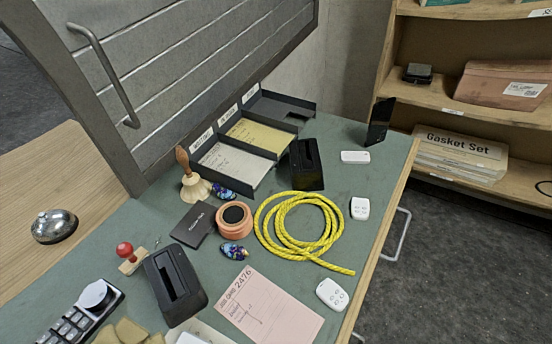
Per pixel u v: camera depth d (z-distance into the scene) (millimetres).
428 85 1412
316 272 627
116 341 548
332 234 673
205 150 849
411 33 1416
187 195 768
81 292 636
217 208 735
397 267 1591
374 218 705
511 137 1512
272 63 1151
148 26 649
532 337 1385
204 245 688
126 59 629
